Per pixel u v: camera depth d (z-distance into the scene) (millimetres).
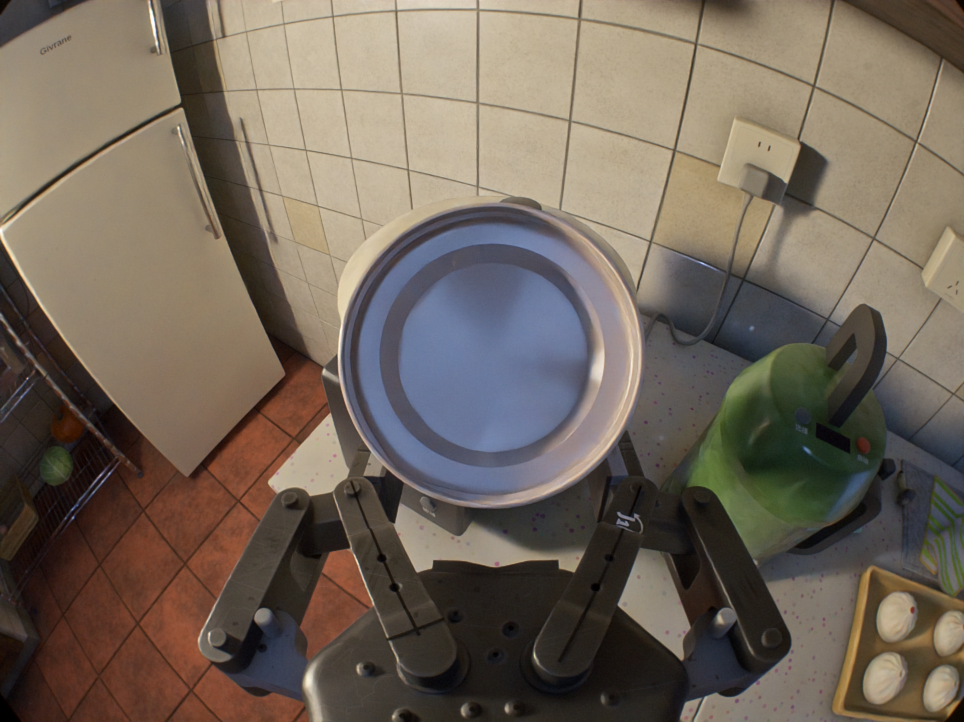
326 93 726
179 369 1094
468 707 65
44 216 568
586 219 653
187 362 1114
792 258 496
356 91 693
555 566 98
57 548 994
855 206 394
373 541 97
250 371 1373
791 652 321
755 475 263
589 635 72
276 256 1262
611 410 107
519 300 119
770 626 72
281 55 703
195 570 1066
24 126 429
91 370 813
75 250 676
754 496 267
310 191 958
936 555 334
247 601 83
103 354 837
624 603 388
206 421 1255
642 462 499
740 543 95
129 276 844
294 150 887
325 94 729
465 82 585
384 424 111
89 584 944
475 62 553
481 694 68
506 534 444
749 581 84
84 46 462
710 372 593
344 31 605
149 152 756
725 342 650
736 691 73
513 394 116
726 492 299
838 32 272
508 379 117
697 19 365
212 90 879
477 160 680
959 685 183
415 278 115
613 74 472
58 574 927
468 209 109
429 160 727
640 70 449
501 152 646
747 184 422
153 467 1293
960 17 81
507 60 529
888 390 500
